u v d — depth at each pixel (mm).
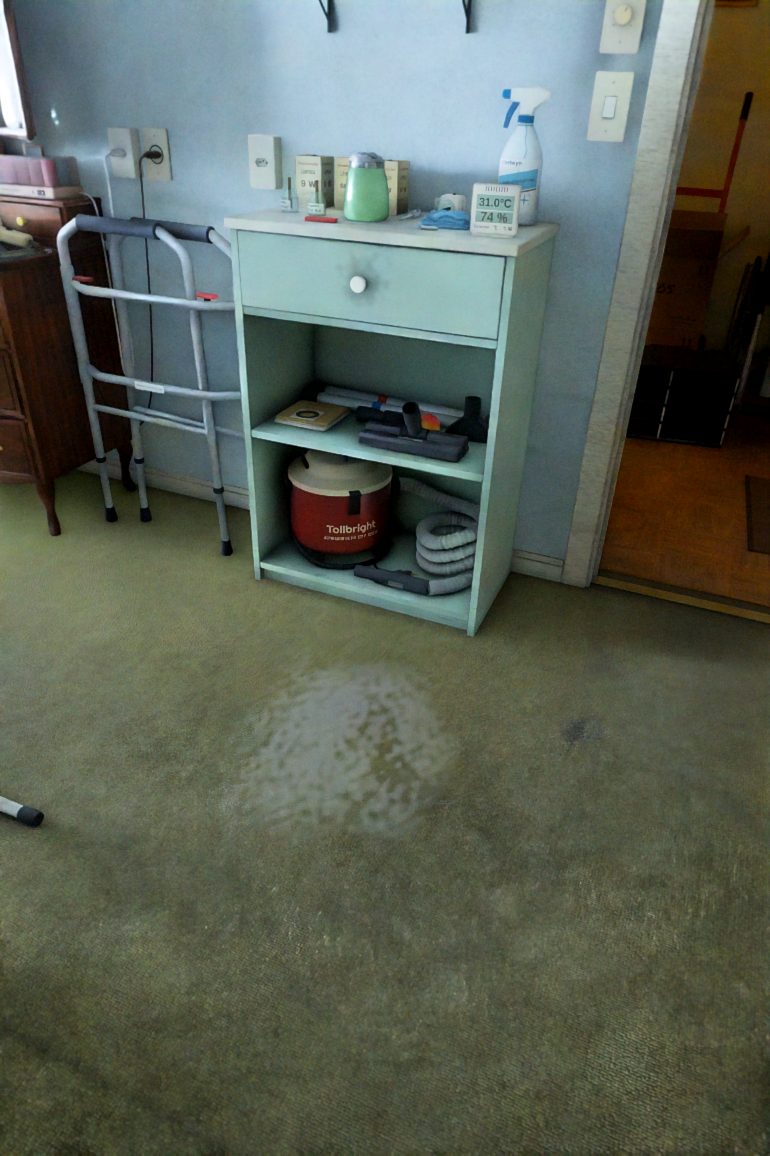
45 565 2113
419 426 1747
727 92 3351
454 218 1552
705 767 1540
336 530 1968
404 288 1537
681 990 1147
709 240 3112
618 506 2545
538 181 1586
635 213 1622
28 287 1952
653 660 1835
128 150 1977
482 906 1256
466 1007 1115
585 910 1256
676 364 2947
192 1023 1083
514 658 1824
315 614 1954
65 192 2032
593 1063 1055
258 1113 990
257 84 1808
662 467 2836
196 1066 1036
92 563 2130
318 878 1292
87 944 1179
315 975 1148
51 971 1141
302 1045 1063
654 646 1883
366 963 1167
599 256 1699
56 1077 1018
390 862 1323
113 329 2262
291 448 2070
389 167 1666
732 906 1271
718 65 3319
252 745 1552
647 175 1581
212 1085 1016
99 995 1113
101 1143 956
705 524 2453
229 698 1671
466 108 1661
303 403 1980
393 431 1784
